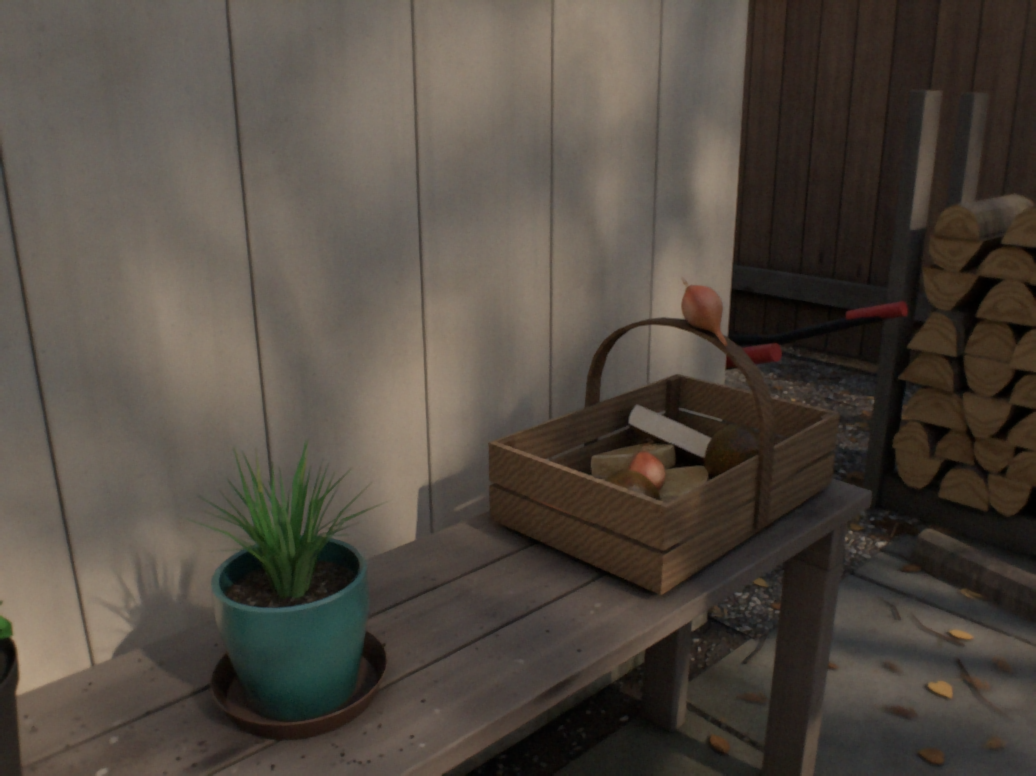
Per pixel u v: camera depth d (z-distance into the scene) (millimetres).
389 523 1104
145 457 868
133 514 873
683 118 1316
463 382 1135
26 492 797
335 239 960
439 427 1125
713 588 921
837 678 1539
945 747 1364
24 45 715
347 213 963
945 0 2833
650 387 1230
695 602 900
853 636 1662
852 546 1999
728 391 1215
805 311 3471
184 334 868
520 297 1170
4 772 570
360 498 1064
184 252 849
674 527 876
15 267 750
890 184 3109
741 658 1600
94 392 820
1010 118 2771
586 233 1228
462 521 1073
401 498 1108
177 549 914
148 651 813
